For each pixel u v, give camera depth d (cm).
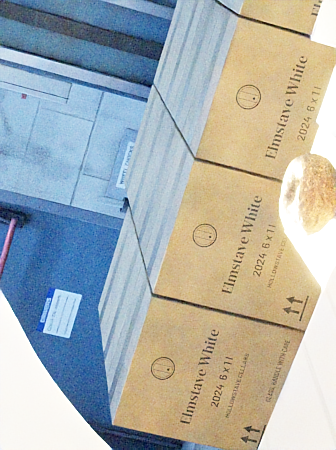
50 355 451.5
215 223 192.7
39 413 8.1
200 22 219.7
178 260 193.5
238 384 200.5
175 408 200.1
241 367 199.8
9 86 318.3
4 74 317.3
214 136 189.0
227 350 198.7
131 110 410.3
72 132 409.7
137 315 202.6
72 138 410.2
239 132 189.4
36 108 405.8
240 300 196.7
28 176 411.7
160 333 196.4
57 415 8.2
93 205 417.6
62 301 446.4
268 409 202.4
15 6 311.2
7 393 8.3
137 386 198.2
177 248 192.9
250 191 192.2
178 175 199.3
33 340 449.0
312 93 189.3
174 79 232.5
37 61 314.0
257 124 189.4
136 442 461.0
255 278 196.0
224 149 189.8
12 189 412.3
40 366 8.8
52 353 451.4
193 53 218.1
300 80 188.5
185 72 221.4
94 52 318.3
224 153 189.9
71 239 440.4
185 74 220.8
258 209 193.1
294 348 200.2
